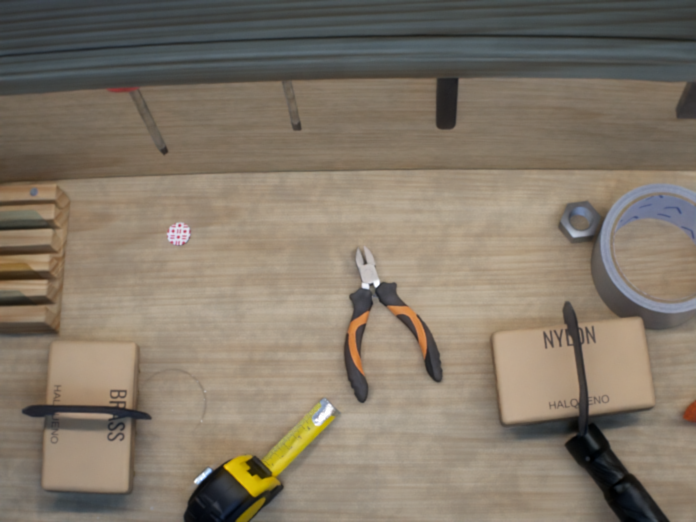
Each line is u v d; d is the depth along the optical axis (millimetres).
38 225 882
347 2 423
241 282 890
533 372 825
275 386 868
